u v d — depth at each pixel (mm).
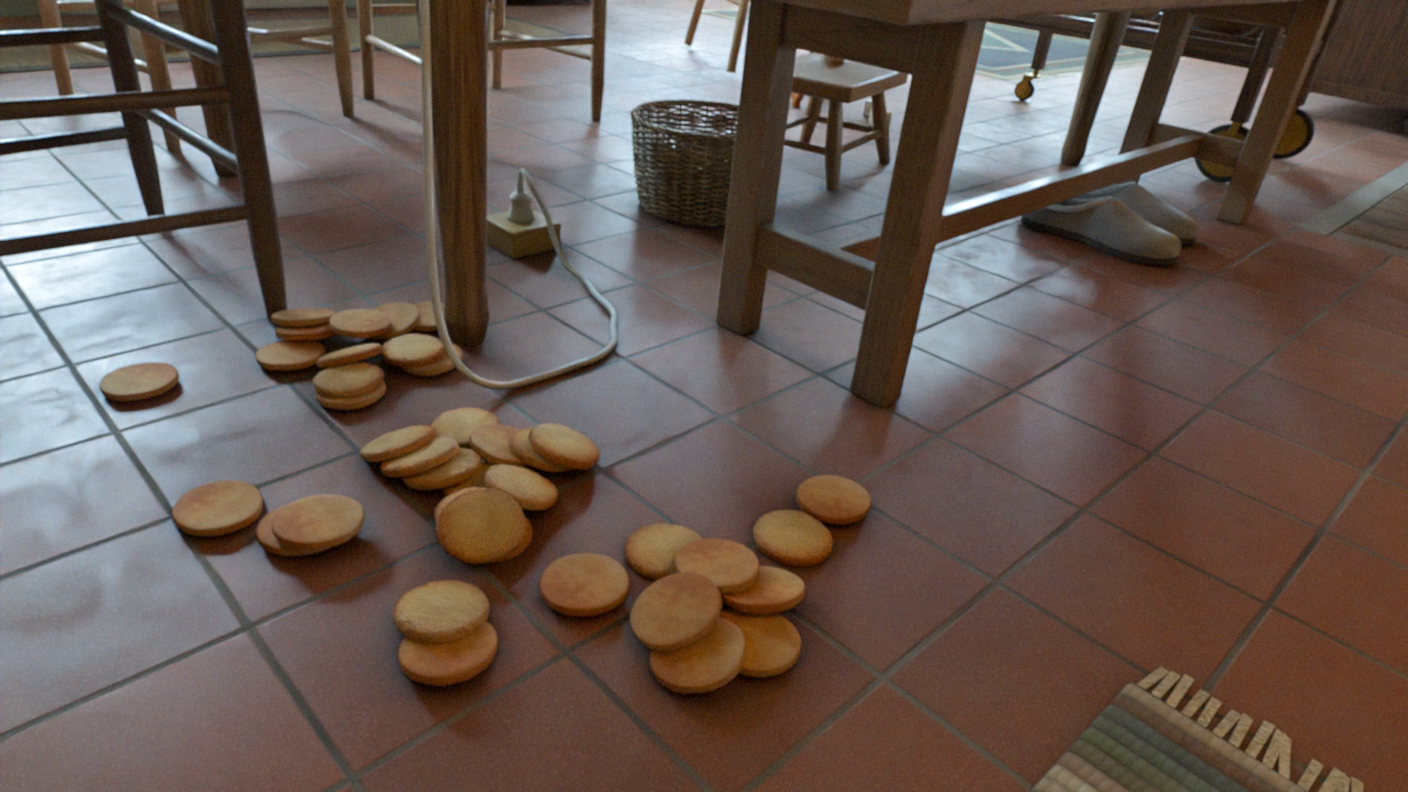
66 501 767
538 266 1295
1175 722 641
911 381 1073
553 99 2240
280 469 828
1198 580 789
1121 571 792
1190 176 2052
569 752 587
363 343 1052
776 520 800
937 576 767
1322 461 984
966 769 599
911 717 633
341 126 1872
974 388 1070
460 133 932
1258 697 675
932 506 855
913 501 860
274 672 625
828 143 1708
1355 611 769
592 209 1531
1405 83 2667
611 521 798
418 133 1870
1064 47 3827
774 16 958
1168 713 648
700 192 1458
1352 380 1171
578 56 2040
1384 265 1597
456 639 644
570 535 777
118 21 1175
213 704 598
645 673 649
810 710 631
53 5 1714
